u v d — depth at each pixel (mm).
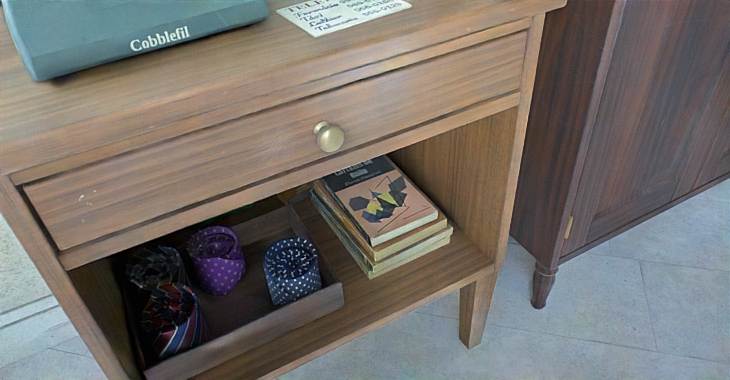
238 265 740
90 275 550
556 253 852
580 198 796
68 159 398
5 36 503
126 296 704
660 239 1088
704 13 692
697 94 797
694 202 1167
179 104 401
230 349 668
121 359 545
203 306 740
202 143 445
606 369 874
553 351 905
